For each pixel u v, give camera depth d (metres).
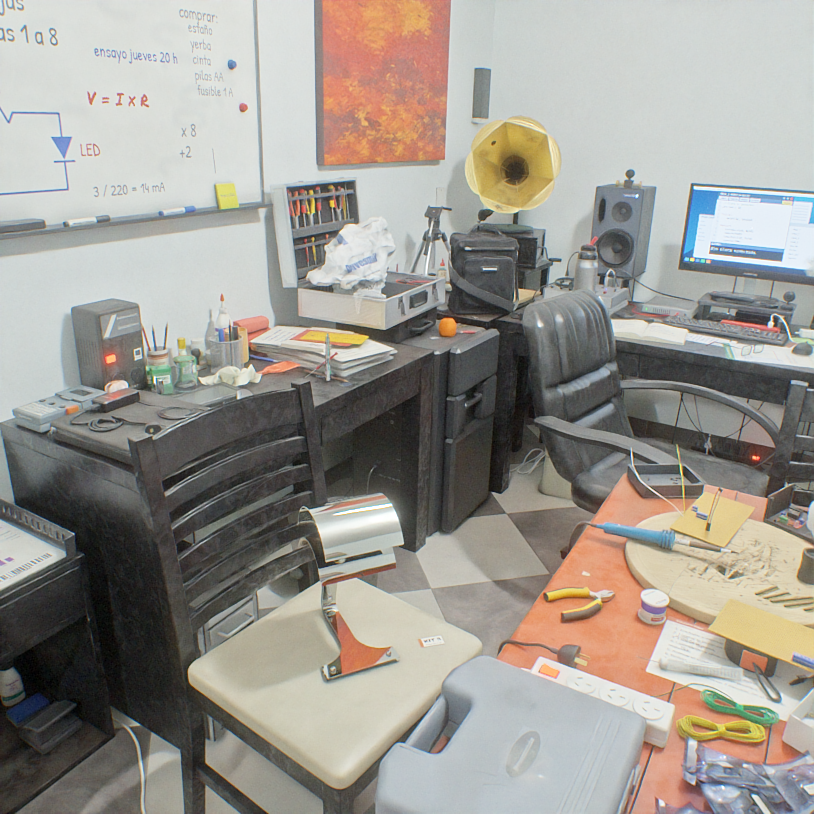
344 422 2.075
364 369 2.230
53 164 1.763
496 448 3.027
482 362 2.670
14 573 1.532
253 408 1.498
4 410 1.801
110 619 1.768
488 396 2.784
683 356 2.510
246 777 1.711
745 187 2.754
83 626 1.690
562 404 2.158
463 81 3.395
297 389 1.589
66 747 1.753
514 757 0.769
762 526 1.369
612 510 1.455
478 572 2.538
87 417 1.708
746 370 2.413
